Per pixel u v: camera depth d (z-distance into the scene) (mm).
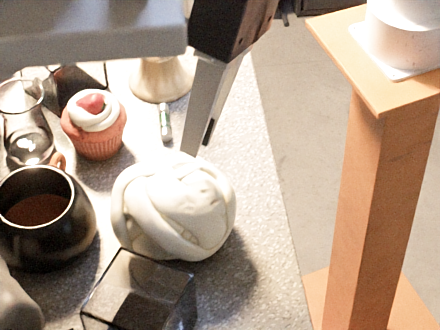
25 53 366
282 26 2576
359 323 1534
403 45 1098
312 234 1928
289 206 1995
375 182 1260
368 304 1501
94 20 373
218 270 792
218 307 757
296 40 2523
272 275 790
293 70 2409
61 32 365
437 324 1719
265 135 948
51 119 949
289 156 2132
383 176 1259
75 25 369
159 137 936
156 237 746
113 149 899
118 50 375
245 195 873
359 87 1096
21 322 683
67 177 798
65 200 837
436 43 1105
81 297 755
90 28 368
